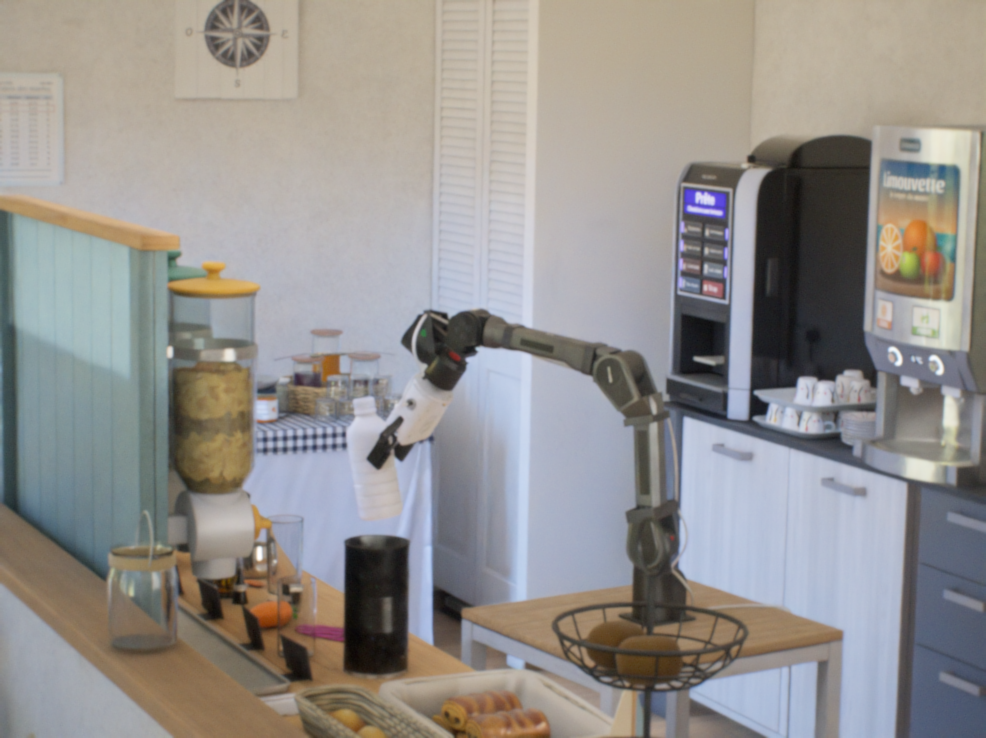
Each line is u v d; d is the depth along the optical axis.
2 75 6.429
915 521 5.136
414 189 7.068
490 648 6.845
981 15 5.694
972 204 4.938
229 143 6.771
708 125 6.612
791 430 5.609
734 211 5.793
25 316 3.666
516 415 6.648
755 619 3.624
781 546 5.635
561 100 6.381
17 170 6.487
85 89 6.549
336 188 6.948
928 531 5.089
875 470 5.254
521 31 6.508
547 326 6.465
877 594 5.278
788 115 6.496
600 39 6.409
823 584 5.477
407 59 6.994
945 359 5.059
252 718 2.574
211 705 2.622
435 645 6.867
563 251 6.454
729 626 3.576
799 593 5.573
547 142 6.380
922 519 5.107
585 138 6.433
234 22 6.710
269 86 6.788
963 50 5.765
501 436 6.746
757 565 5.740
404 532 6.513
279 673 3.370
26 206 3.541
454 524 7.078
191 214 6.749
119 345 3.199
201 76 6.688
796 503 5.565
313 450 6.359
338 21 6.873
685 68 6.549
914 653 5.160
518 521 6.579
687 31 6.534
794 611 5.597
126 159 6.634
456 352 3.685
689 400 5.999
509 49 6.569
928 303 5.050
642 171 6.533
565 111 6.392
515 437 6.661
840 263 5.900
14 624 3.271
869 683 5.325
